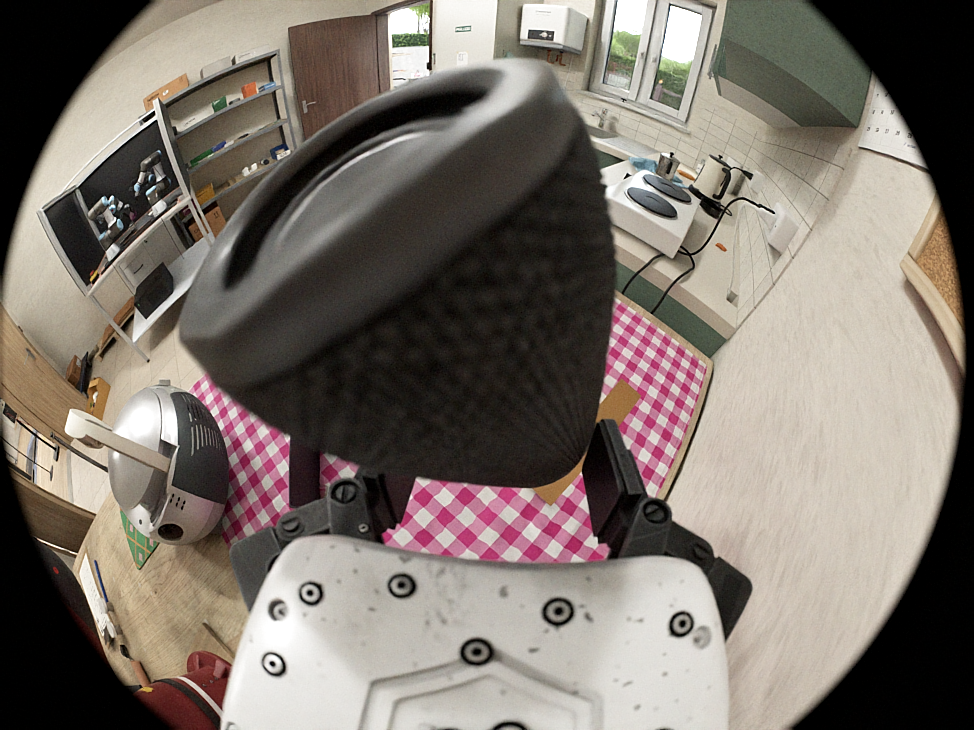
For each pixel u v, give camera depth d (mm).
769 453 205
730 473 261
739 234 811
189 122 1070
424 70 5998
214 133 1517
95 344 1231
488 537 340
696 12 479
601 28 997
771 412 241
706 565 54
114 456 154
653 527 65
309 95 1967
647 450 411
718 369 506
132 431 184
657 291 613
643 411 448
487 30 1055
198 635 147
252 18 753
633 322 560
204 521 229
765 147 694
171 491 193
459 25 1093
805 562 74
